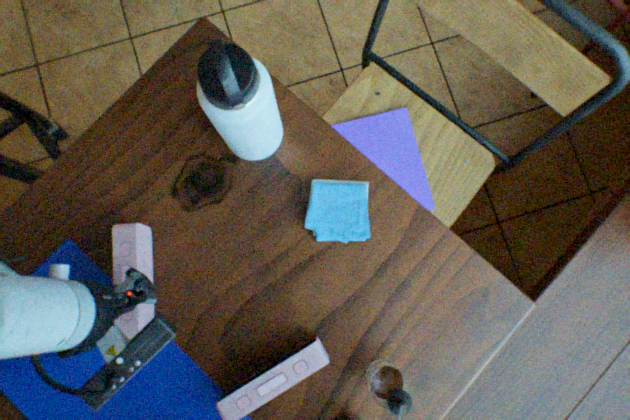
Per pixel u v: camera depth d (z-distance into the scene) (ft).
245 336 2.448
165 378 2.411
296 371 2.202
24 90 5.163
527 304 2.483
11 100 4.184
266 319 2.461
